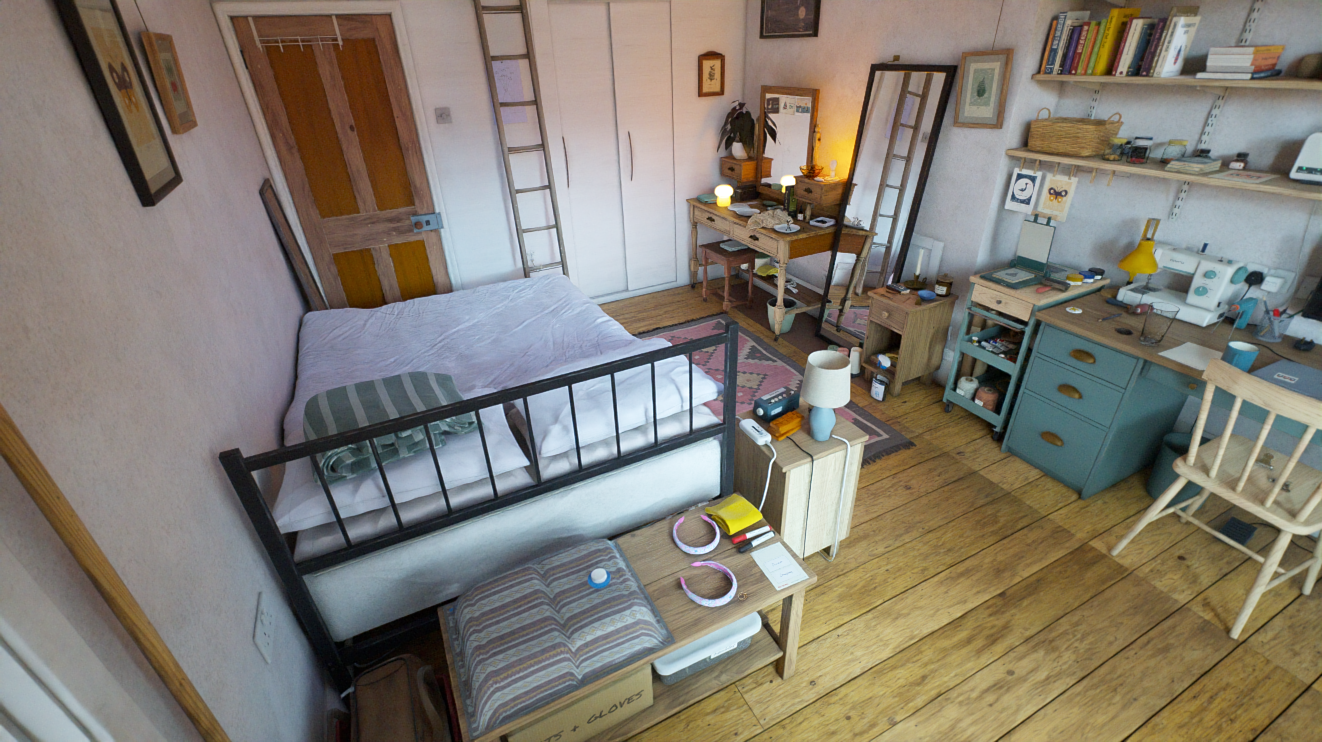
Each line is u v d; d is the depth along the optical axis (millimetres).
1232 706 1745
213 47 2660
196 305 1489
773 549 1742
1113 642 1939
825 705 1791
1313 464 2270
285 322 2556
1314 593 2077
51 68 1070
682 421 1944
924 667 1886
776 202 4283
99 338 976
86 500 821
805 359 3709
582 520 1866
